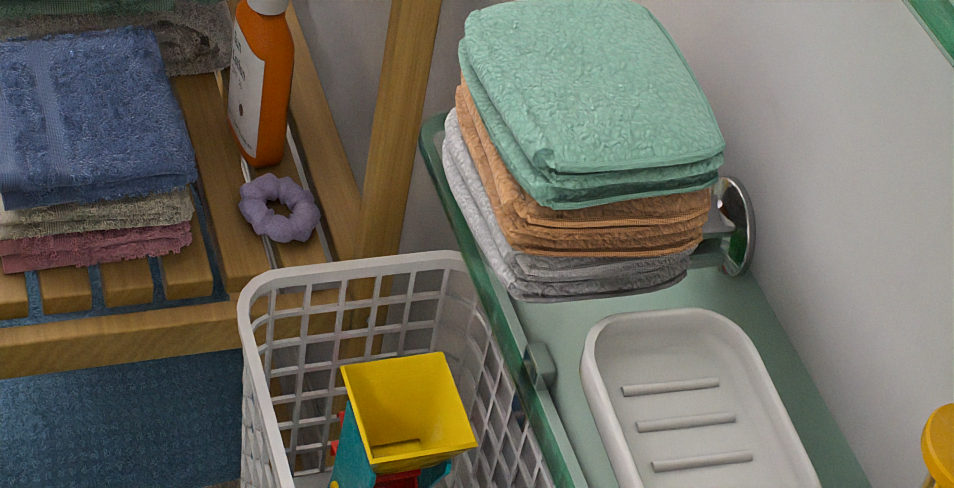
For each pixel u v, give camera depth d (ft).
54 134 3.426
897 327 1.967
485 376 3.263
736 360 2.086
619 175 2.014
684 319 2.090
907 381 1.955
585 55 2.129
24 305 3.383
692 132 2.068
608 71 2.116
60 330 3.406
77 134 3.433
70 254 3.457
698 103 2.122
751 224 2.271
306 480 3.460
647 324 2.074
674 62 2.172
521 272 2.091
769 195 2.232
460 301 3.293
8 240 3.373
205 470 4.111
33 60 3.582
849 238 2.051
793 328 2.198
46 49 3.615
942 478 1.634
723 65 2.327
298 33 4.225
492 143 2.097
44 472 3.932
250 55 3.640
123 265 3.503
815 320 2.143
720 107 2.345
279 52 3.616
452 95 3.458
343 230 3.723
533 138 1.992
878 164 1.979
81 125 3.461
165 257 3.546
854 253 2.043
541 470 3.019
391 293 4.004
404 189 3.457
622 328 2.064
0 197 3.376
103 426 4.023
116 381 4.077
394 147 3.369
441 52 3.505
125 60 3.635
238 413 4.151
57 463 3.948
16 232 3.366
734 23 2.288
